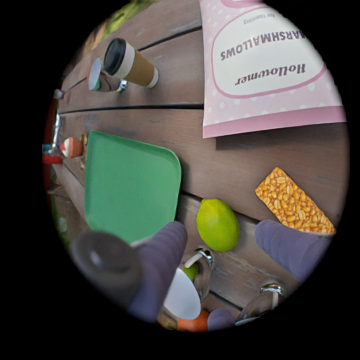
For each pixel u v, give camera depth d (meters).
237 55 0.149
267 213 0.182
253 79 0.144
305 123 0.135
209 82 0.179
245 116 0.167
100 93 0.463
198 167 0.241
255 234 0.064
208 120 0.193
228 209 0.179
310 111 0.133
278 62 0.129
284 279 0.164
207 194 0.231
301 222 0.148
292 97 0.134
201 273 0.165
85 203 0.473
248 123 0.168
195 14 0.250
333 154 0.142
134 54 0.230
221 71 0.163
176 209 0.240
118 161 0.375
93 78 0.338
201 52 0.241
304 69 0.119
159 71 0.298
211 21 0.168
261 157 0.188
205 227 0.169
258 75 0.141
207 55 0.176
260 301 0.131
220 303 0.213
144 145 0.293
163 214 0.281
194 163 0.245
